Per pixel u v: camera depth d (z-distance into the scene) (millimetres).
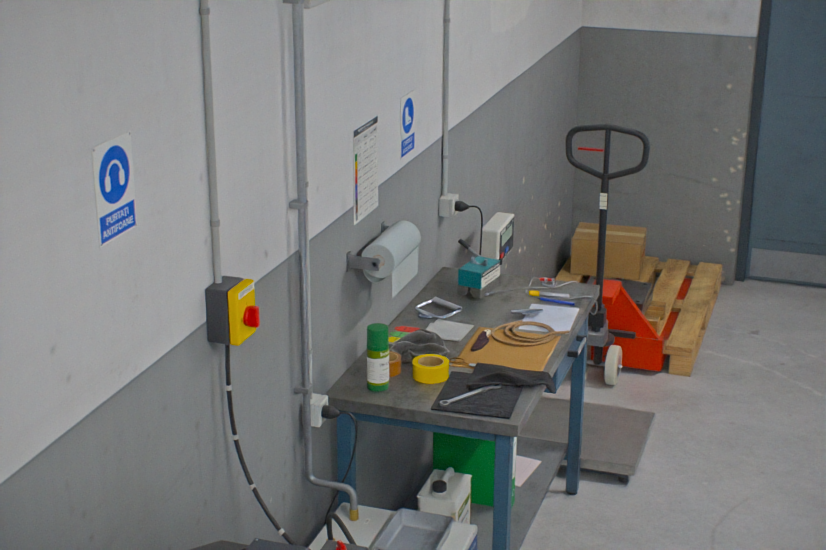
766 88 7007
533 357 4285
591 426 5490
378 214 4316
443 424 3912
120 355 2836
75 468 2716
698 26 6890
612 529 4921
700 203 7196
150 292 2929
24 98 2401
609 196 7342
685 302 6670
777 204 7192
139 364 2920
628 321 6122
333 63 3794
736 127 7001
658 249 7356
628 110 7149
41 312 2533
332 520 3894
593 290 4853
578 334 4771
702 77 6970
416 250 4301
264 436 3632
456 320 4575
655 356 6133
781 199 7177
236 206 3295
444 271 5028
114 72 2682
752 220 7264
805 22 6837
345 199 4013
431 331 4376
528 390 4056
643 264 7157
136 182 2816
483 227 5211
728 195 7134
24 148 2419
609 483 5242
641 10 6953
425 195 4778
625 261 6946
